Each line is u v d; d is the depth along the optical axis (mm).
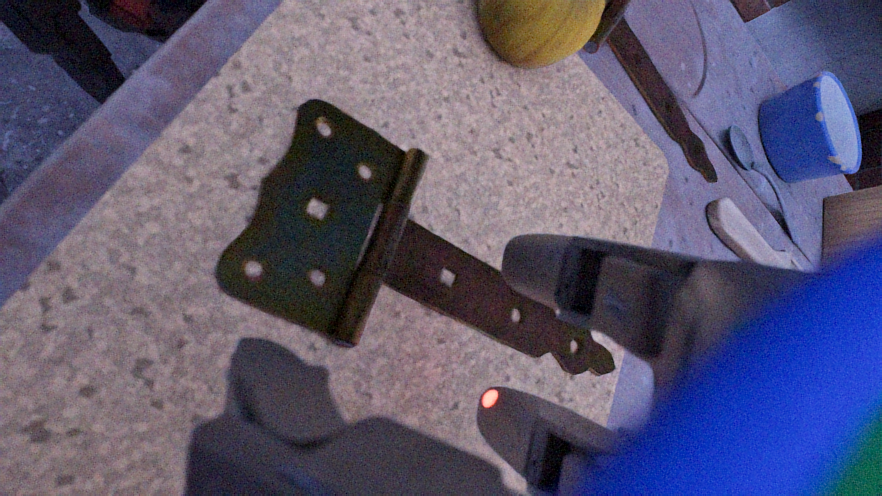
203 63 154
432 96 203
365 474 55
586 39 216
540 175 234
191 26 155
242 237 148
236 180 152
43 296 120
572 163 250
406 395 174
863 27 1558
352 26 186
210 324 141
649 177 290
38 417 116
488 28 214
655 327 104
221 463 54
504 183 219
